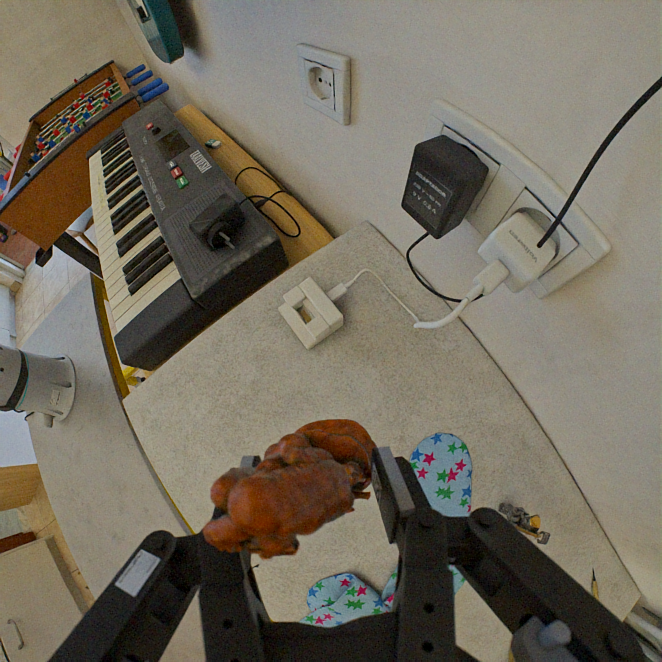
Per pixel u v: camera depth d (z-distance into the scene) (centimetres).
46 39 50.8
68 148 47.4
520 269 13.2
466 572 5.9
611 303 12.3
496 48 8.4
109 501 34.8
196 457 27.2
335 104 22.0
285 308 30.8
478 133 13.2
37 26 44.6
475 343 30.2
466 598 20.6
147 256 36.8
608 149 7.5
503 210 15.9
